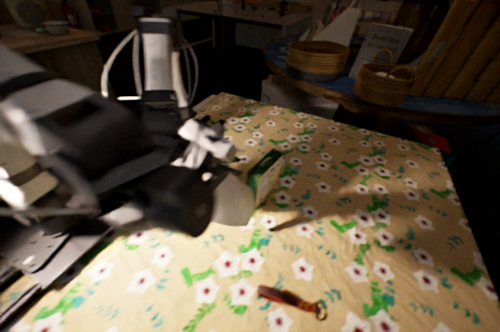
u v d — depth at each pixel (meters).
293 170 0.746
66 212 0.192
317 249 0.532
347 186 0.702
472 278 0.500
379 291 0.468
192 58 3.896
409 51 1.469
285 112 1.063
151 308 0.421
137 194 0.199
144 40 0.445
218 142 0.299
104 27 4.851
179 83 0.635
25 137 0.195
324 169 0.759
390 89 1.015
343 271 0.496
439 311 0.445
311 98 1.596
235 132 0.904
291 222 0.587
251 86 3.075
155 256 0.497
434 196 0.691
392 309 0.443
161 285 0.452
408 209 0.644
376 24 1.200
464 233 0.592
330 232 0.570
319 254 0.523
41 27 1.525
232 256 0.507
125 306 0.421
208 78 3.211
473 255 0.544
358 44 1.735
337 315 0.430
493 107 1.135
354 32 1.653
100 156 0.187
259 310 0.429
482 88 1.132
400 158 0.833
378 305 0.447
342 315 0.430
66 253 0.465
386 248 0.545
